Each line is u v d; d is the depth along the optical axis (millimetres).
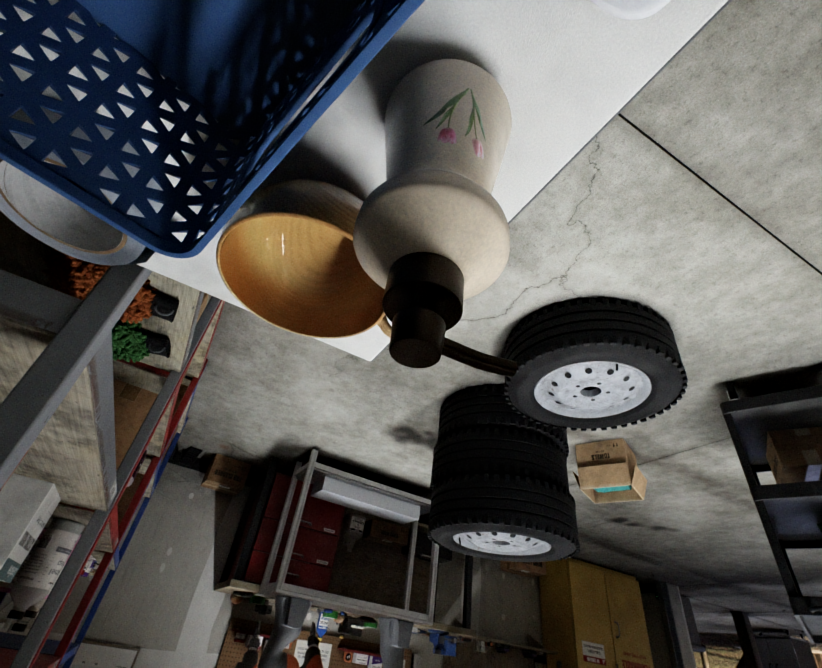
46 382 370
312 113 151
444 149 190
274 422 2864
